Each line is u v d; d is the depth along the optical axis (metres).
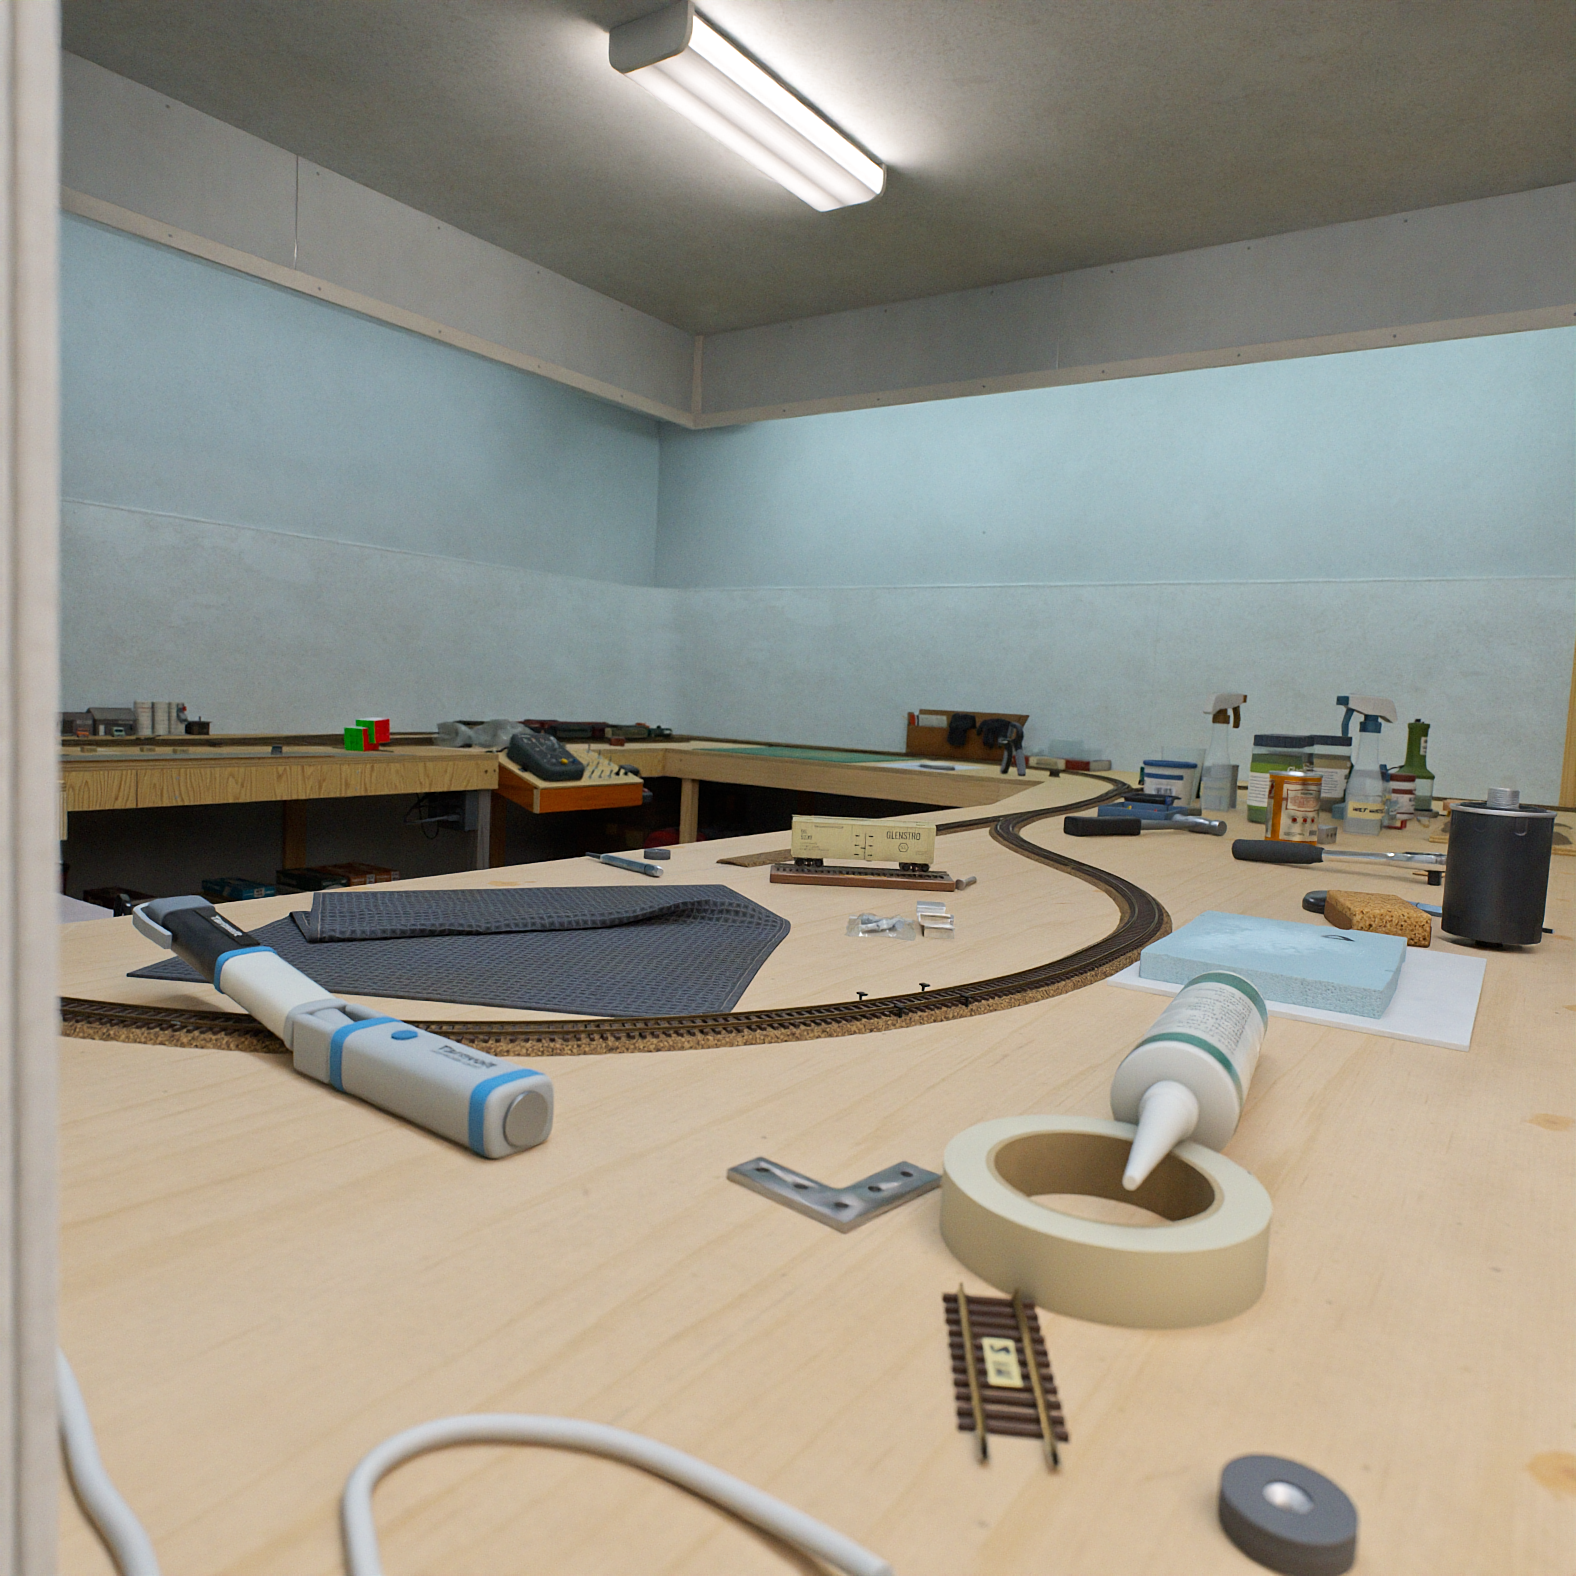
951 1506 0.268
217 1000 0.643
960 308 2.916
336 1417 0.289
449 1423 0.280
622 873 1.143
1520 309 2.235
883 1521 0.262
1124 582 3.468
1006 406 3.690
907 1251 0.390
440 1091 0.460
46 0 0.173
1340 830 1.953
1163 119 2.026
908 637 3.900
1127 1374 0.324
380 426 3.486
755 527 4.279
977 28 1.779
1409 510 3.047
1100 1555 0.255
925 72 1.912
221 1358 0.311
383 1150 0.452
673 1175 0.442
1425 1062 0.638
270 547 3.204
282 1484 0.264
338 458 3.379
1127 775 3.274
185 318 2.981
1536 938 0.956
